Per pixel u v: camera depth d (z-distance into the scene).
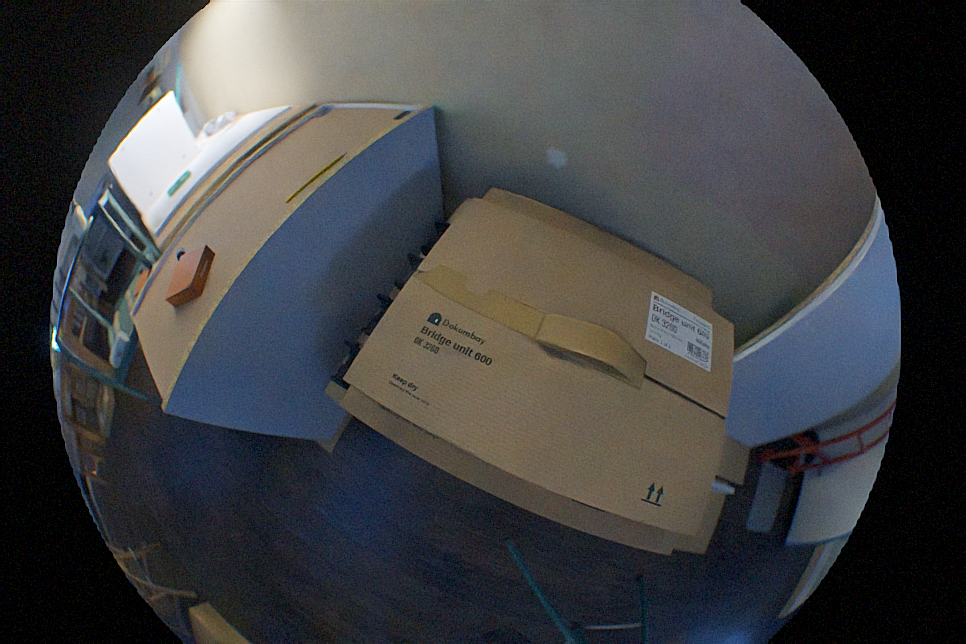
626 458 0.316
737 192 0.342
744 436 0.698
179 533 0.511
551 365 0.368
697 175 0.378
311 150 0.452
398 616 0.545
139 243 1.300
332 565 0.606
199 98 0.582
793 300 0.398
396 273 0.751
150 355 0.263
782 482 0.628
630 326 0.393
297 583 0.555
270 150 0.480
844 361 0.228
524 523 0.691
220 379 0.325
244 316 0.341
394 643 0.490
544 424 0.337
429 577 0.615
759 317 0.522
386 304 0.531
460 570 0.628
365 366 0.364
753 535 0.559
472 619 0.552
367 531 0.667
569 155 0.509
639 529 0.345
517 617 0.553
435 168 0.660
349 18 0.309
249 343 0.369
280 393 0.487
